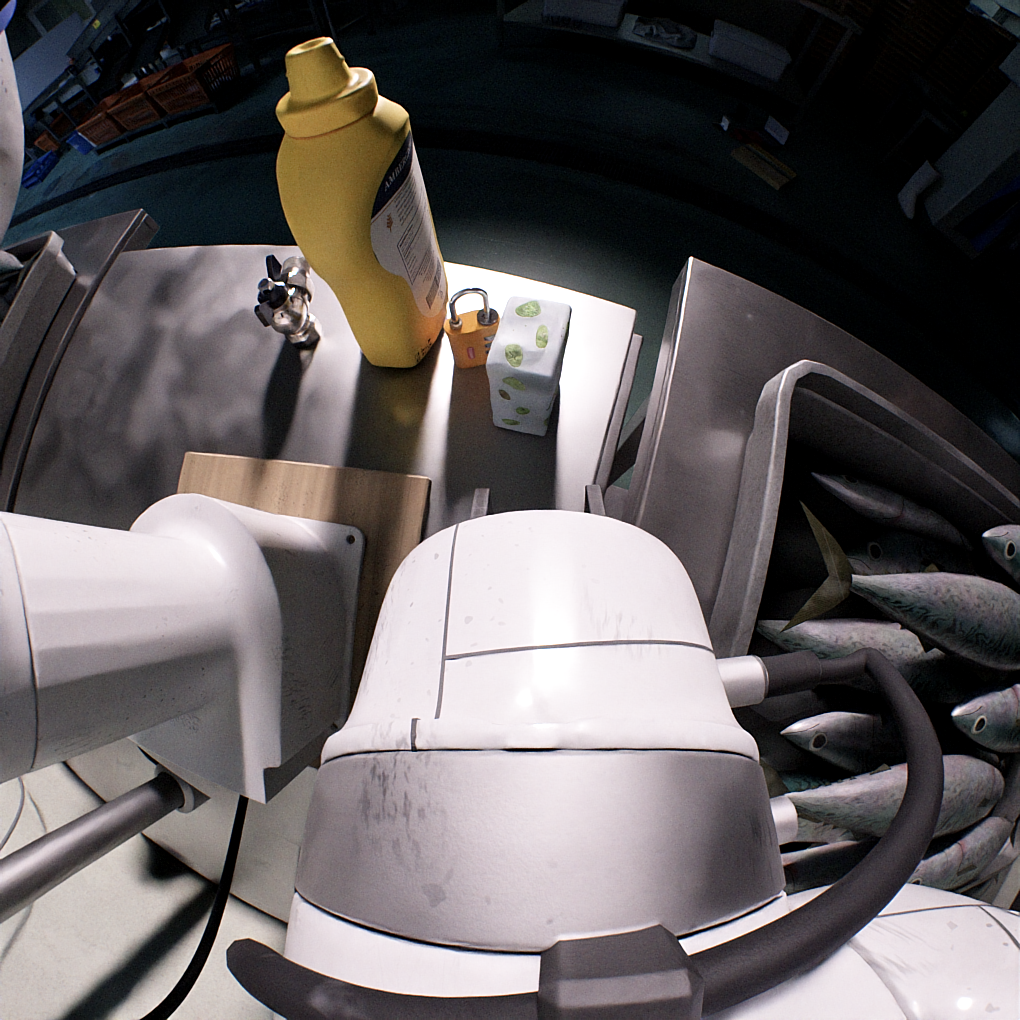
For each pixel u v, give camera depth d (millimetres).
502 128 1321
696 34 1263
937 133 1502
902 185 1500
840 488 227
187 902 237
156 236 1213
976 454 268
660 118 1385
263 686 142
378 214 134
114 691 74
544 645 59
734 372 260
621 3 1115
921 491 228
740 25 1741
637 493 260
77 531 80
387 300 185
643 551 80
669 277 1225
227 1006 137
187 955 169
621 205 1267
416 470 243
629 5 1726
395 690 59
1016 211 760
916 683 194
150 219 298
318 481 229
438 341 255
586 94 1393
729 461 251
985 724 142
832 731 204
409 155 136
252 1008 150
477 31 1517
